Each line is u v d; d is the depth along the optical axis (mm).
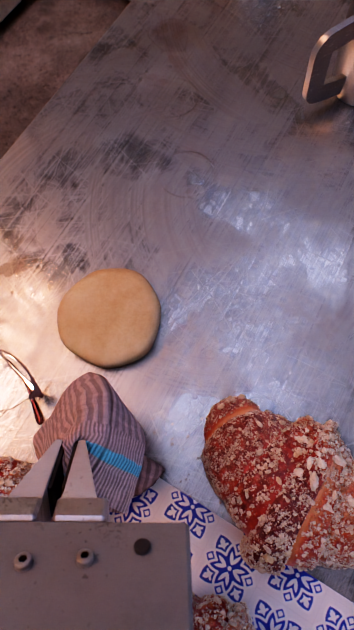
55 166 454
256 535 284
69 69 1781
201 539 323
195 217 423
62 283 406
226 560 317
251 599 307
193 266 405
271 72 484
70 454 224
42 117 479
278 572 287
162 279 402
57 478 213
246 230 415
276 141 450
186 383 366
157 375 370
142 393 365
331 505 287
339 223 412
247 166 441
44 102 1724
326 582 310
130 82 490
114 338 366
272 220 417
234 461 304
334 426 316
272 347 373
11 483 303
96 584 151
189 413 357
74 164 454
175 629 138
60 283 406
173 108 473
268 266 400
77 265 412
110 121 472
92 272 392
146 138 461
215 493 335
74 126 472
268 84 478
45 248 420
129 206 432
